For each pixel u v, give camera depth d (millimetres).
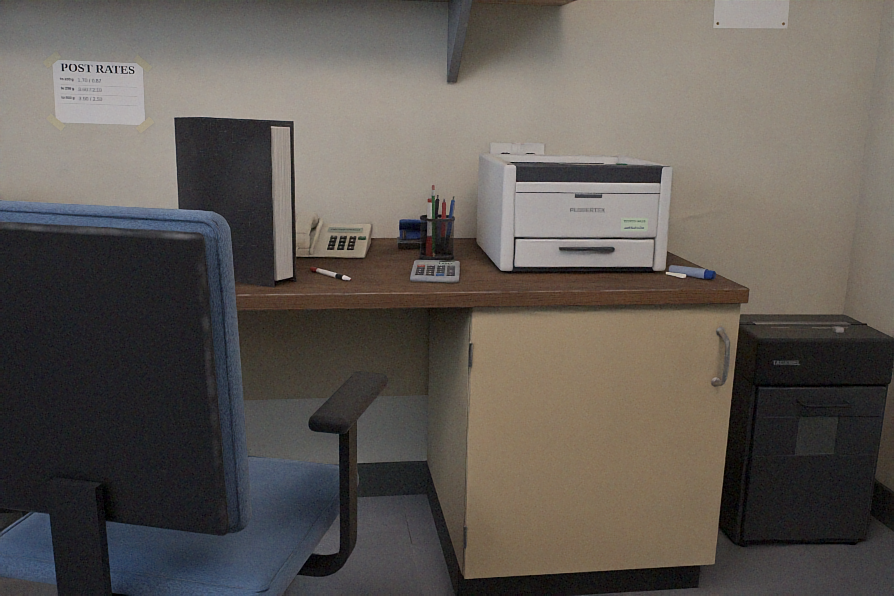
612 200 1879
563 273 1918
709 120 2391
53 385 1105
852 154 2473
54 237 1038
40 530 1335
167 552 1269
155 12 2130
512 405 1813
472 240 2323
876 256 2429
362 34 2210
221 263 1037
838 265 2547
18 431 1139
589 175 1863
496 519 1869
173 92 2178
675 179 2416
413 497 2492
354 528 1384
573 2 2266
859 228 2503
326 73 2220
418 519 2364
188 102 2188
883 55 2387
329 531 2291
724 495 2314
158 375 1068
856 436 2187
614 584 2029
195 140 1748
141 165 2207
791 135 2434
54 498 1135
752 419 2182
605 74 2321
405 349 2404
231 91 2197
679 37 2326
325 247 2069
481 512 1860
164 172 2219
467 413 1824
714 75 2364
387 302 1704
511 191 1851
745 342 2186
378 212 2320
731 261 2496
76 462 1135
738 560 2189
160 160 2211
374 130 2269
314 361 2375
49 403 1115
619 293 1768
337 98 2238
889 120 2366
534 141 2336
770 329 2196
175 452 1098
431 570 2113
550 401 1823
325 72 2219
